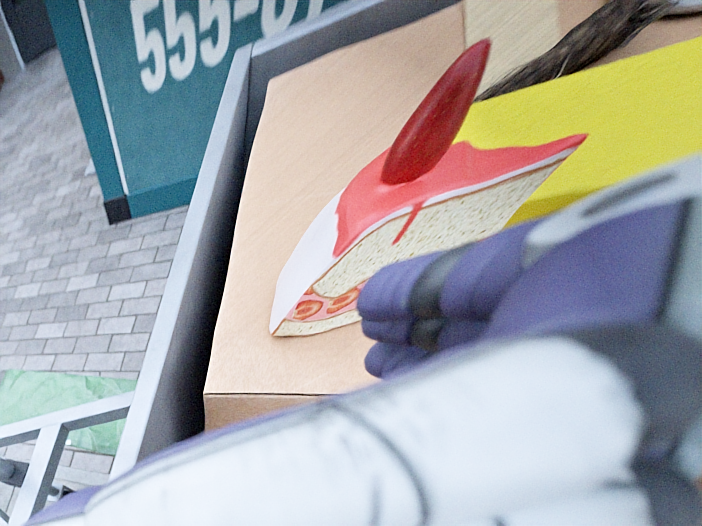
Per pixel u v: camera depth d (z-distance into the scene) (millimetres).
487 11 204
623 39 156
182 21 848
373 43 239
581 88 141
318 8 774
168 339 220
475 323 56
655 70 131
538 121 146
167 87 977
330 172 218
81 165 1704
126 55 935
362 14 242
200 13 828
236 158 309
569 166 139
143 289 1246
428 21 225
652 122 130
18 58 2430
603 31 156
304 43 262
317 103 242
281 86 266
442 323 63
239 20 822
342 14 244
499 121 152
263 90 293
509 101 151
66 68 990
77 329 1332
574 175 138
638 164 130
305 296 161
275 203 229
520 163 114
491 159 119
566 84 143
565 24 183
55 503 60
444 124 108
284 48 267
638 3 152
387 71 224
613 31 156
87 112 1081
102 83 1008
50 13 891
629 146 132
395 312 60
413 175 122
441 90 103
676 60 129
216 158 253
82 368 1255
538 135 145
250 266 223
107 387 1169
